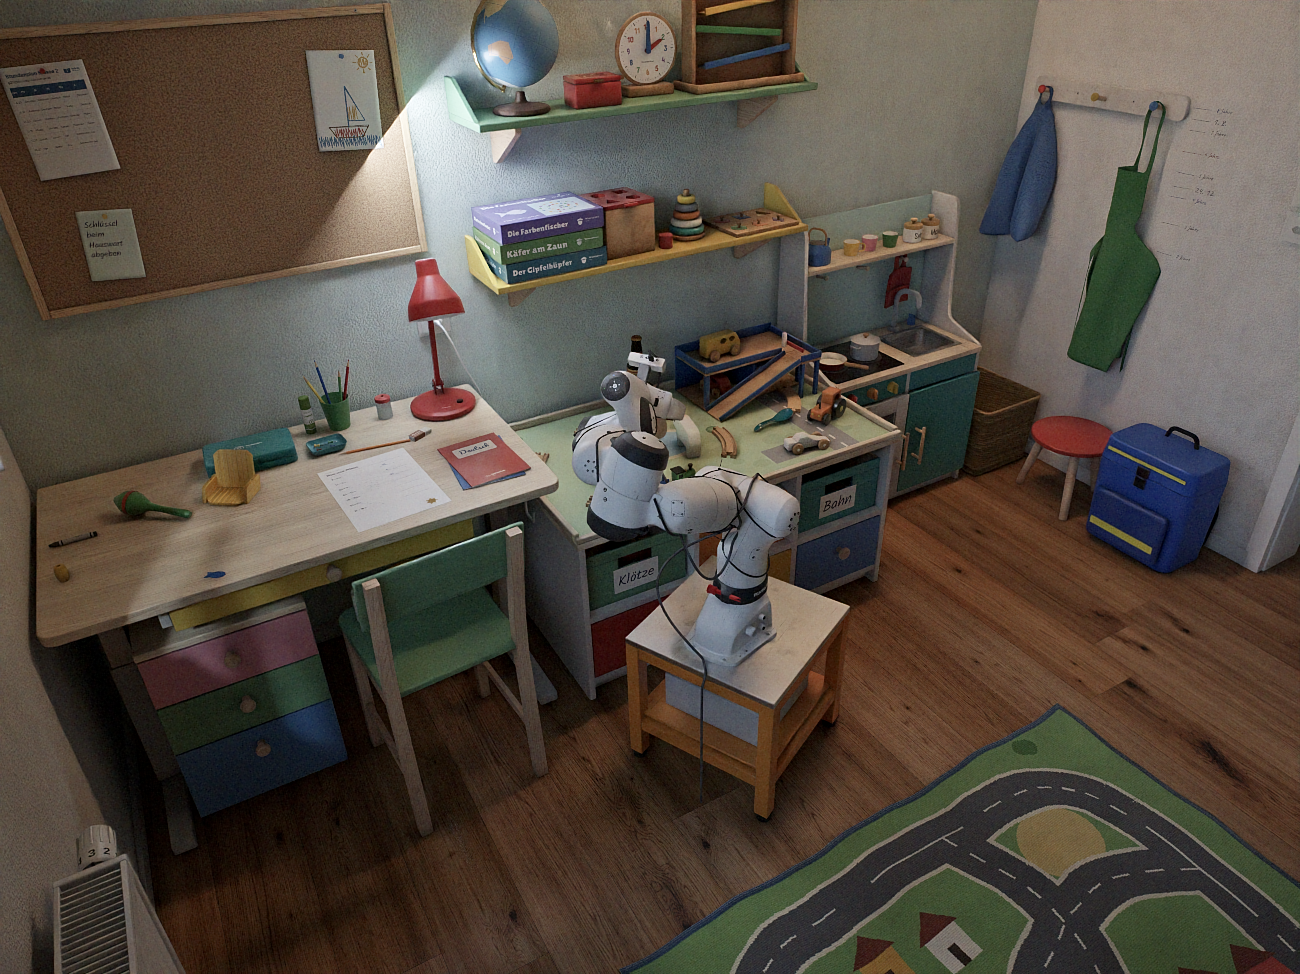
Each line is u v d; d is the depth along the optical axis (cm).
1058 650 259.4
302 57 201.0
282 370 230.3
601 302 267.5
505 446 222.6
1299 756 225.2
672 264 273.8
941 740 232.4
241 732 205.8
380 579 176.2
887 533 310.1
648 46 229.4
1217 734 231.8
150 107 191.3
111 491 210.8
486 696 249.4
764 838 209.1
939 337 317.8
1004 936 187.2
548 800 219.7
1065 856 202.6
